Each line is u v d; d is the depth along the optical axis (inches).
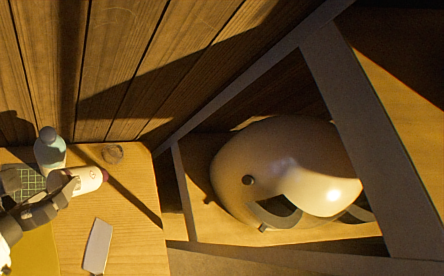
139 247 24.63
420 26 10.14
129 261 24.20
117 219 25.48
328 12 10.20
